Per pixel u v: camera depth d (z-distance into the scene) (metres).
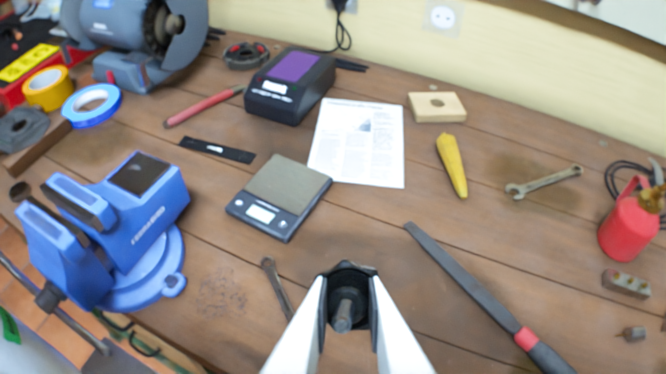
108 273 0.396
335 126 0.681
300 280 0.473
